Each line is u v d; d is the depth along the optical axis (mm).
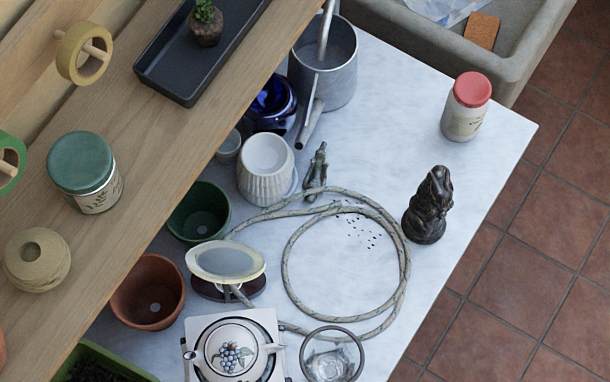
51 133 1182
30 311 1101
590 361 2293
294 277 1489
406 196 1537
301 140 1422
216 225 1515
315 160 1527
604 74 2570
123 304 1429
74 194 1080
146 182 1158
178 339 1454
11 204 1148
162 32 1197
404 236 1503
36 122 1183
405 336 1455
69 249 1096
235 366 1305
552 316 2334
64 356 1090
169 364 1440
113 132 1182
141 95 1200
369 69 1620
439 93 1603
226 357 1302
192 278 1462
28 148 1175
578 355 2298
